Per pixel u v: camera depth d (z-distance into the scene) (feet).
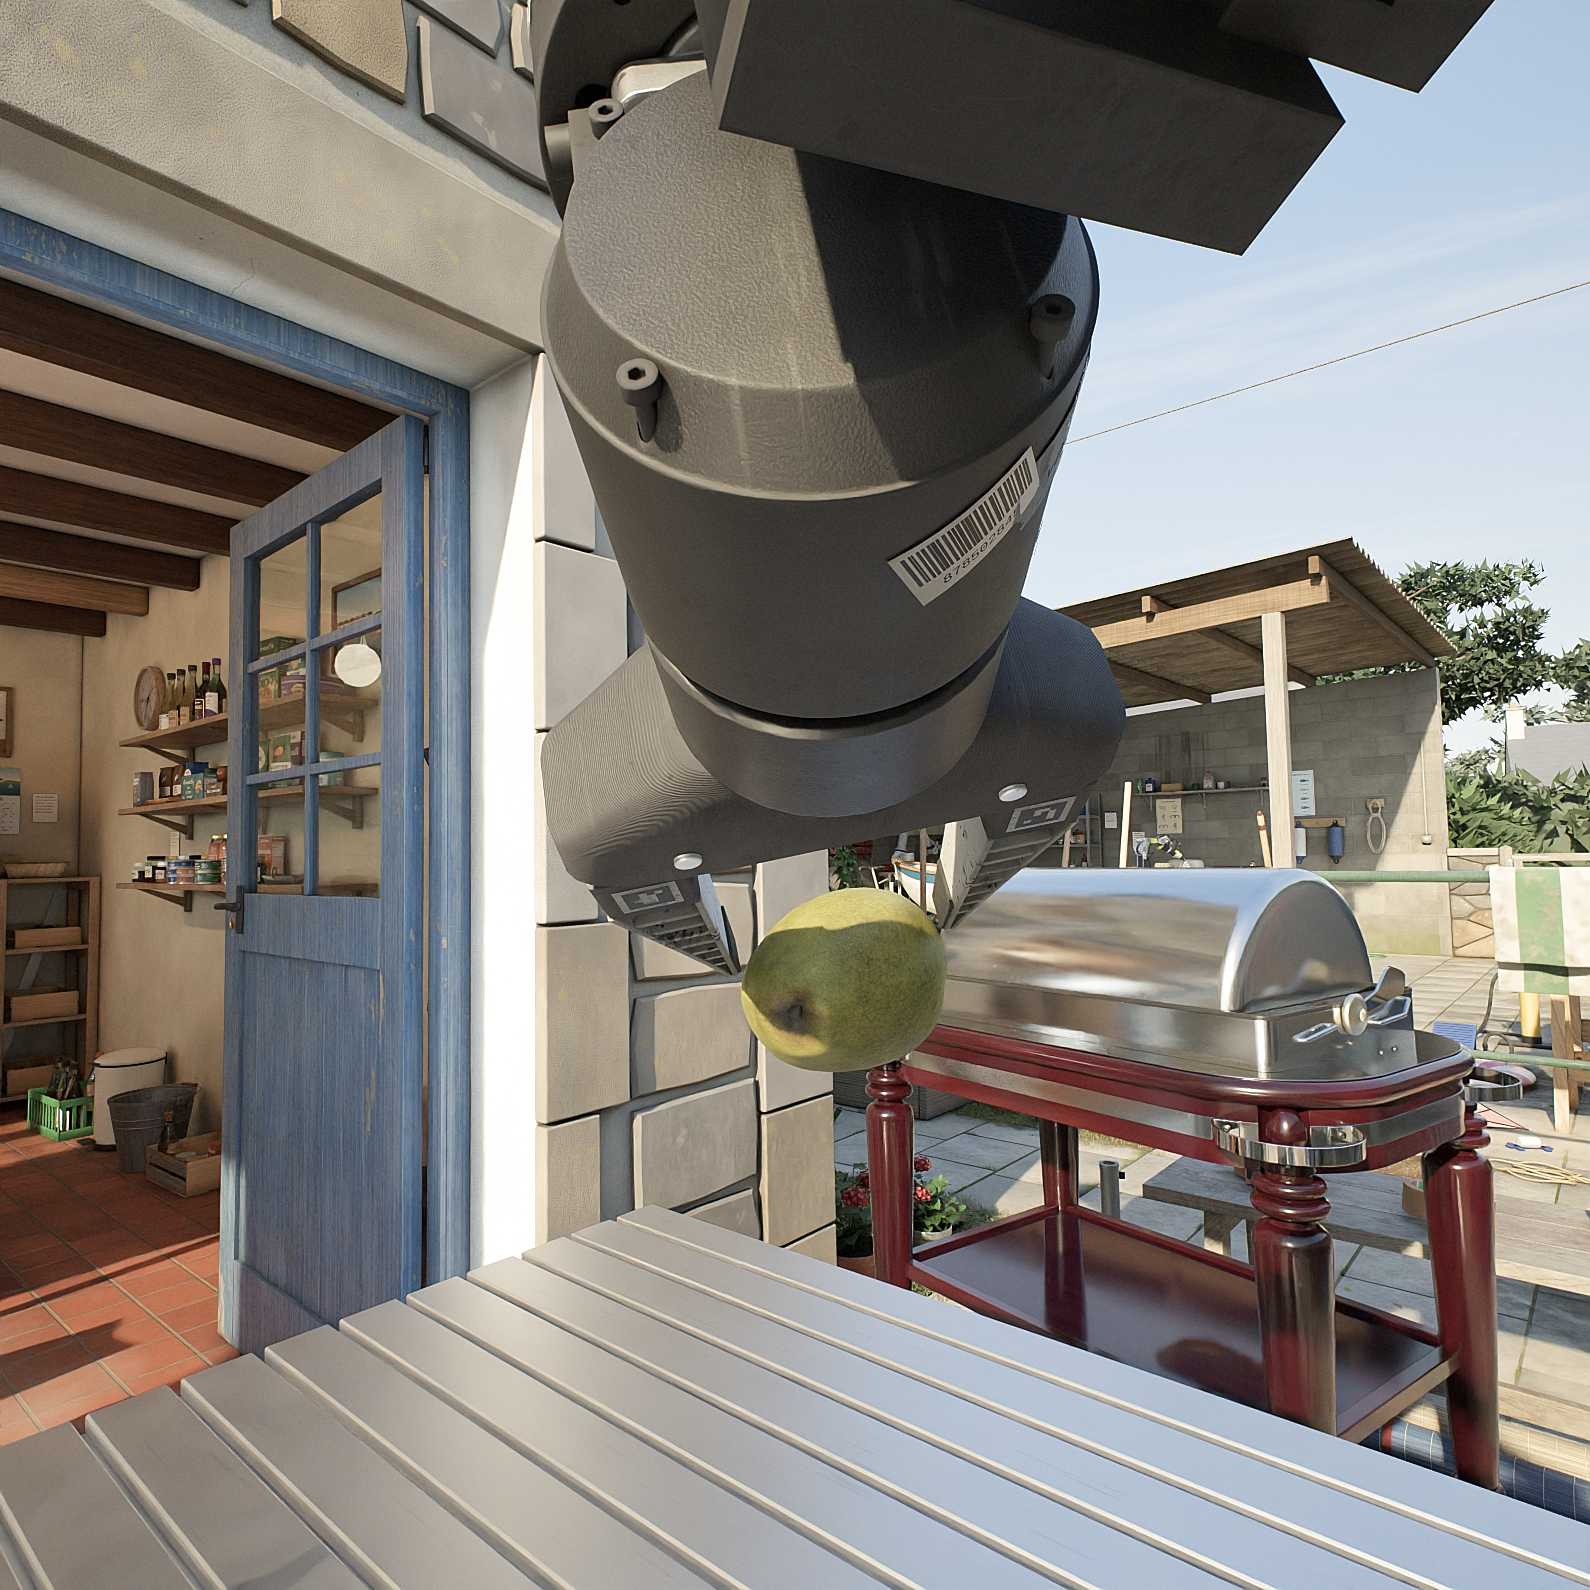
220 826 13.334
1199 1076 3.870
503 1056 5.944
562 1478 1.968
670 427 0.304
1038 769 0.627
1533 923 10.597
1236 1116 3.806
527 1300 2.705
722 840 0.624
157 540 11.971
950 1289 5.103
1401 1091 3.776
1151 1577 1.648
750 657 0.395
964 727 0.508
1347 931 4.544
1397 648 32.194
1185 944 4.245
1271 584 23.870
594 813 0.602
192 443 10.192
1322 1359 3.546
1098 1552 1.706
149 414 9.573
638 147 0.332
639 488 0.329
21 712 16.970
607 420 0.318
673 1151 6.417
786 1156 7.215
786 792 0.515
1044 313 0.292
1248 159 0.249
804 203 0.316
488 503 6.232
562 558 5.944
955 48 0.215
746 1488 1.894
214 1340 8.007
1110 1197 8.537
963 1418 2.108
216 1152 11.787
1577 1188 10.944
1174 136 0.240
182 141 4.470
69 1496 1.921
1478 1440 4.367
